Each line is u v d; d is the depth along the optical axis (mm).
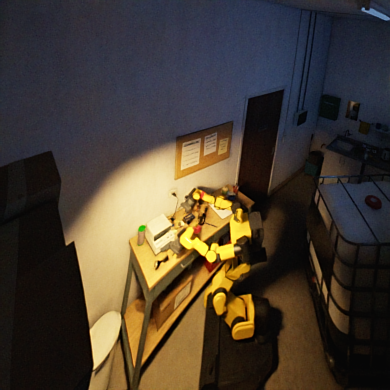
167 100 2215
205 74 2566
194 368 1825
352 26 4805
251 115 3255
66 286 597
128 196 1911
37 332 530
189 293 2073
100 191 1720
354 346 1895
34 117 1368
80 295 582
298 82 4191
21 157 1335
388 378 1944
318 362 1936
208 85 2611
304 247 2703
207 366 1715
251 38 3101
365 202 2419
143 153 2026
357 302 1898
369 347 1911
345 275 1903
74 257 655
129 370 1701
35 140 1380
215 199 2277
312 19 4357
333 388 1844
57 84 1465
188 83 2399
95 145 1684
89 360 499
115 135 1815
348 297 1892
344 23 4918
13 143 1302
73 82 1549
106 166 1754
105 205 1755
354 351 1899
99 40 1690
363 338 1903
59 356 502
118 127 1836
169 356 1862
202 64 2524
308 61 4402
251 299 1997
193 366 1832
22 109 1320
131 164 1932
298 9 3939
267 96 3505
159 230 1915
